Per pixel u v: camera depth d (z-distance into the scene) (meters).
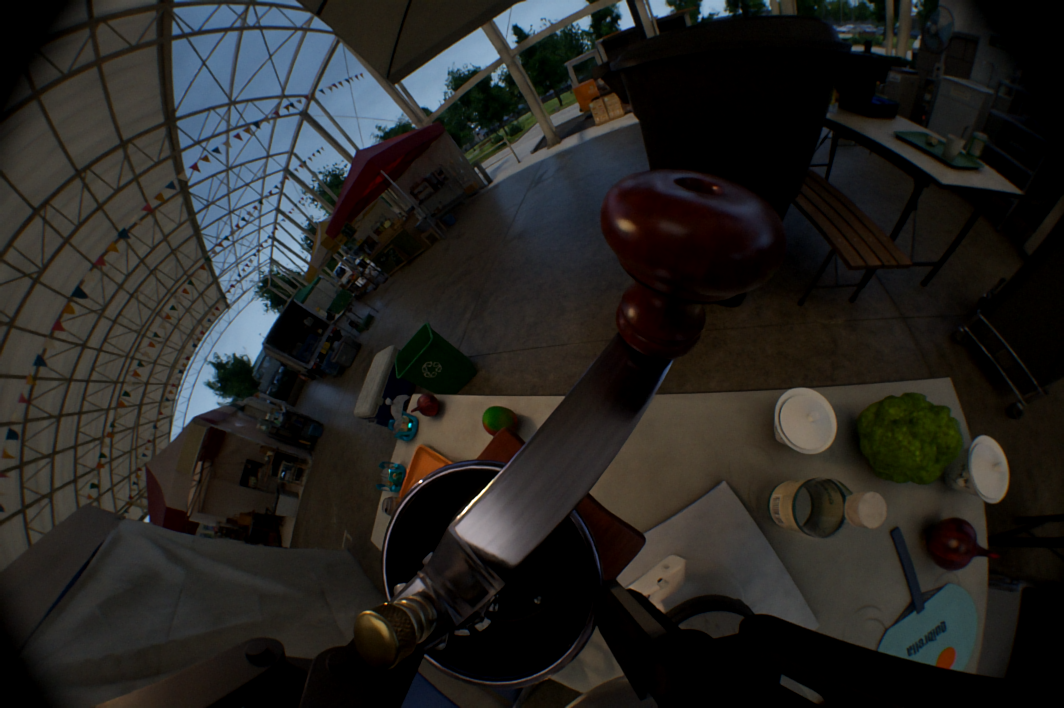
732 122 0.327
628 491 0.356
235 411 3.457
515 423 0.514
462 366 1.666
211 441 2.958
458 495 0.108
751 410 0.298
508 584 0.064
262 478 3.876
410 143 3.426
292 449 3.183
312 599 0.840
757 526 0.214
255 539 2.720
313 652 0.494
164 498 1.132
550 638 0.060
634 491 0.351
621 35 2.577
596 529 0.102
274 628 0.488
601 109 3.753
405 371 1.414
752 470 0.261
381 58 0.822
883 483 0.119
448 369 1.614
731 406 0.321
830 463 0.188
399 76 1.144
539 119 4.121
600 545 0.098
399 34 0.735
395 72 1.102
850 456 0.170
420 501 0.091
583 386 0.051
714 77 0.251
